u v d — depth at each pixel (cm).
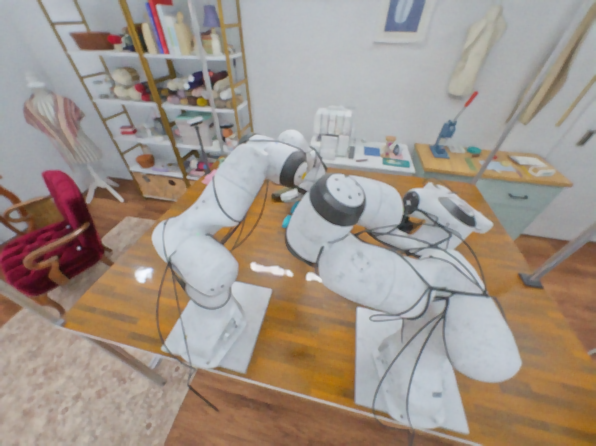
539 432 57.8
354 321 78.5
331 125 163.7
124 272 93.0
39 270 143.7
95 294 85.6
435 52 154.5
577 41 131.1
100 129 262.7
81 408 127.6
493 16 131.4
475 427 58.5
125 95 194.3
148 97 190.5
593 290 184.7
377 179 146.4
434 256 48.9
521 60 147.7
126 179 305.0
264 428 122.3
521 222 173.5
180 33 153.1
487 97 164.0
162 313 80.3
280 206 125.3
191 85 174.3
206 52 168.1
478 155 171.5
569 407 61.5
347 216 36.2
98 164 296.7
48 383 136.2
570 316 168.6
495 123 173.1
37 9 193.7
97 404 129.0
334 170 154.6
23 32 209.3
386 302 38.2
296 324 77.7
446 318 41.6
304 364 68.8
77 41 172.4
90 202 267.6
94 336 74.5
